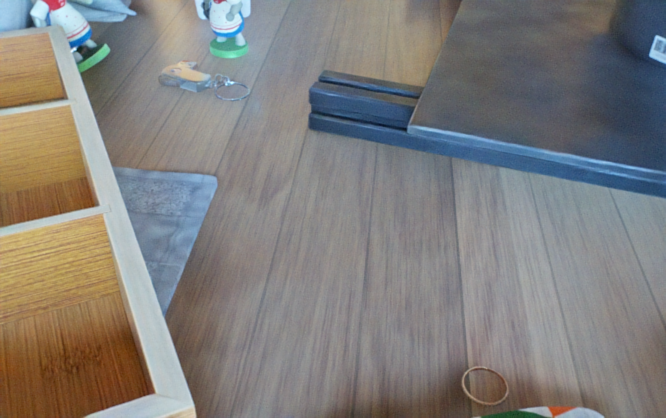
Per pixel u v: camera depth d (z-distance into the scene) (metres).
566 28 0.476
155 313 0.213
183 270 0.311
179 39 0.523
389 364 0.271
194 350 0.273
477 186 0.376
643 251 0.336
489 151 0.385
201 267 0.313
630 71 0.421
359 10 0.590
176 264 0.308
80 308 0.273
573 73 0.415
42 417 0.231
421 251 0.328
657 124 0.366
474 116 0.365
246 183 0.369
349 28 0.556
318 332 0.283
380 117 0.395
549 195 0.372
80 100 0.324
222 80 0.461
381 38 0.541
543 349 0.280
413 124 0.355
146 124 0.416
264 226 0.339
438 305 0.299
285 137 0.410
